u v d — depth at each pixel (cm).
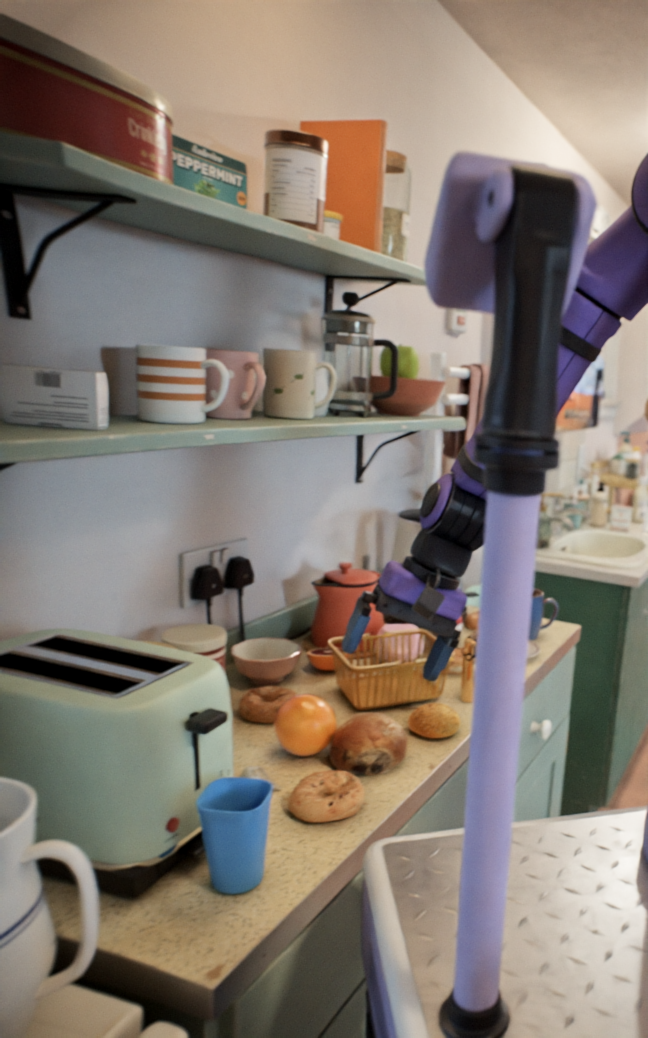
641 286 75.9
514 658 47.4
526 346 42.2
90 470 99.8
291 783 95.8
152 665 81.9
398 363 149.2
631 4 155.8
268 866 79.6
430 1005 56.0
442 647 90.7
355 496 163.2
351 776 93.5
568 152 254.9
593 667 236.5
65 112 73.9
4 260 84.8
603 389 367.8
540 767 153.7
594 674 236.8
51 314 90.9
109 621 106.7
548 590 235.9
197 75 106.0
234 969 65.6
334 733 101.6
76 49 73.5
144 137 78.5
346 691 123.2
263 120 118.9
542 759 154.2
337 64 133.8
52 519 95.5
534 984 59.0
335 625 137.5
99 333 97.6
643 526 309.4
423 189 169.6
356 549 166.9
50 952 57.5
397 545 156.5
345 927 84.2
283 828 86.5
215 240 106.3
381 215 126.3
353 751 98.0
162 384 93.8
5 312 86.0
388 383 145.1
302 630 149.2
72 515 98.2
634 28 165.9
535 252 41.0
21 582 92.7
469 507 85.6
